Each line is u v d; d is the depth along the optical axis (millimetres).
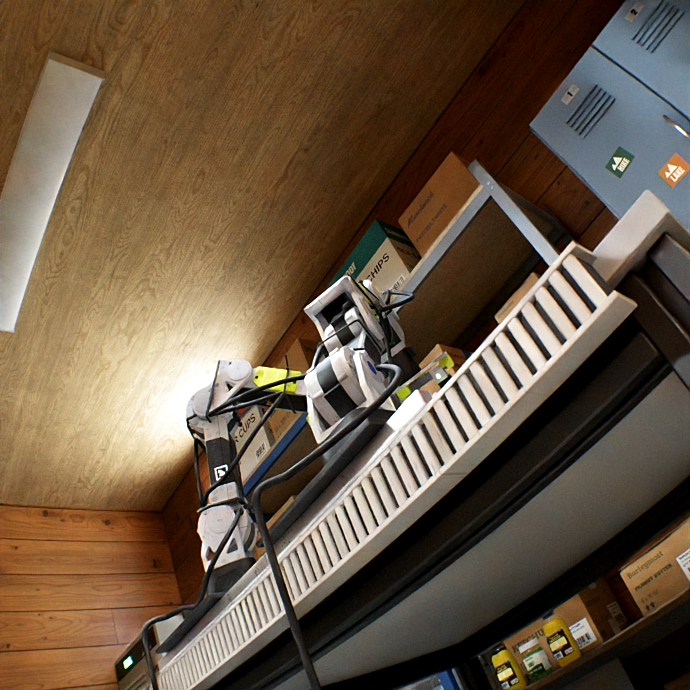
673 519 984
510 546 715
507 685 1406
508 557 763
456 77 2391
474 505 388
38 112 1771
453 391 369
